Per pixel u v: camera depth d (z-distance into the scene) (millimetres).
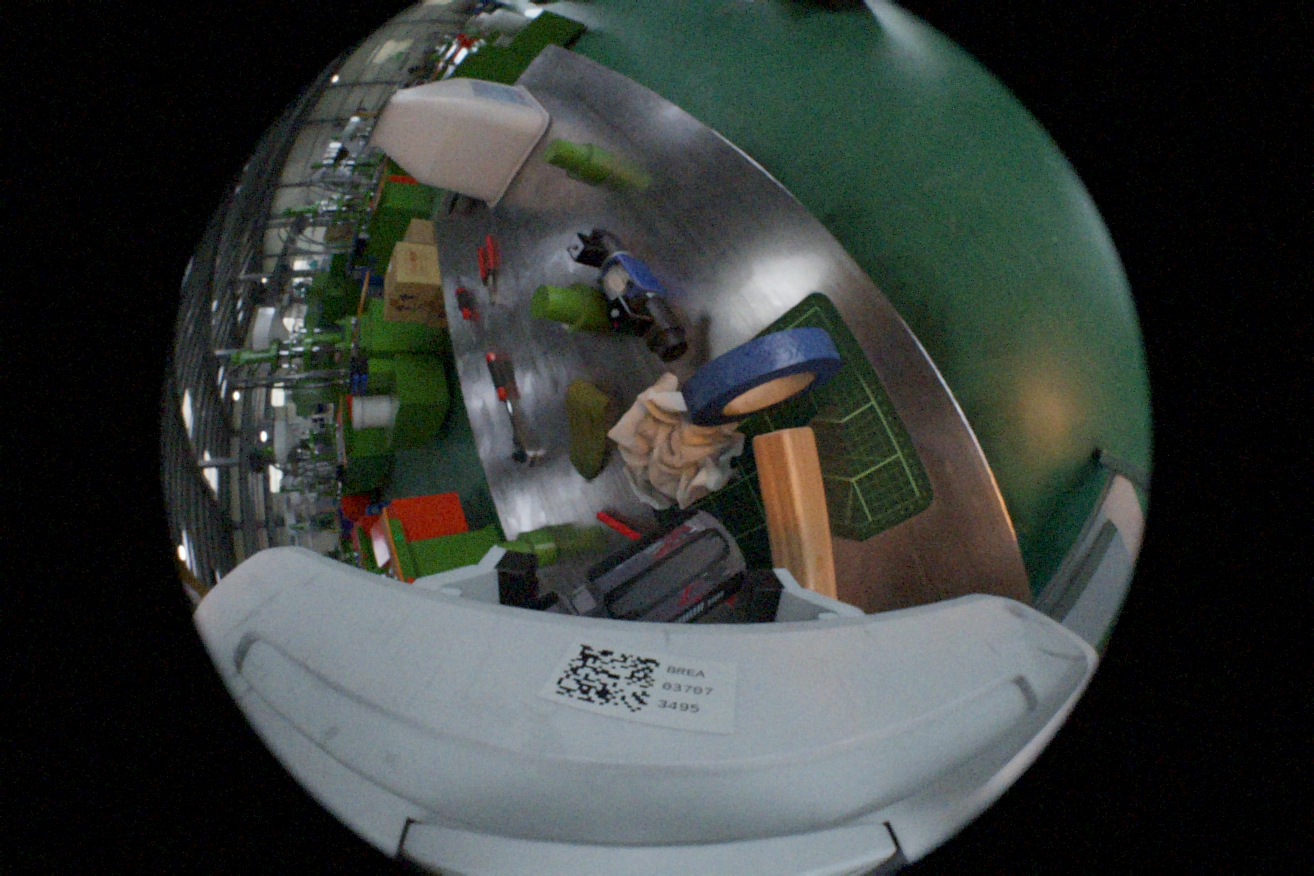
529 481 693
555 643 62
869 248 995
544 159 480
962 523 267
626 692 52
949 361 879
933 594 282
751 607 109
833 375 325
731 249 405
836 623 74
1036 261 613
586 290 498
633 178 492
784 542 225
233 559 8830
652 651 64
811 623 75
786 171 1131
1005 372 759
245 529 6825
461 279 900
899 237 923
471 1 6566
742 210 390
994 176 629
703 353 440
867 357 321
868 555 328
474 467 2789
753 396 359
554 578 666
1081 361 551
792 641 67
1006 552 233
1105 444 491
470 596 95
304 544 12802
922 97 693
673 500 473
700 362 443
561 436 620
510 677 51
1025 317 686
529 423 682
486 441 804
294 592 51
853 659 60
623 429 497
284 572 55
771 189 363
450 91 524
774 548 229
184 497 4357
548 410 640
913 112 749
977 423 833
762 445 232
